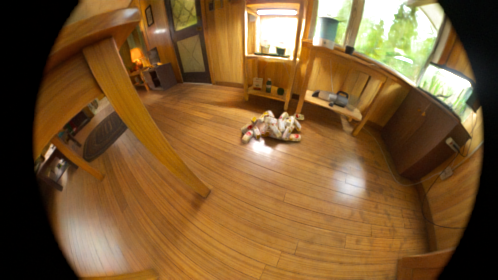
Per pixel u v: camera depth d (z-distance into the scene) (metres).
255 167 0.700
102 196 0.370
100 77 0.070
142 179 0.557
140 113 0.170
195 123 0.987
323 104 0.916
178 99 1.378
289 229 0.451
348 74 0.867
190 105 1.233
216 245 0.386
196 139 0.845
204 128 0.937
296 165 0.713
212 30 1.036
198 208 0.502
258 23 0.825
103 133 0.860
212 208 0.512
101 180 0.443
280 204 0.544
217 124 0.977
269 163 0.722
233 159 0.734
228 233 0.432
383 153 0.776
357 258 0.287
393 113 0.806
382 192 0.517
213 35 1.087
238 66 1.331
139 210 0.414
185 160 0.705
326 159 0.744
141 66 1.550
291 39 0.882
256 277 0.294
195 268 0.291
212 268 0.306
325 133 0.938
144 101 1.474
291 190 0.597
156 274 0.209
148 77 1.597
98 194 0.363
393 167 0.652
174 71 1.785
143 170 0.605
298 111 1.054
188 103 1.271
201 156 0.738
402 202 0.421
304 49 0.906
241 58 1.234
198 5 0.788
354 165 0.699
